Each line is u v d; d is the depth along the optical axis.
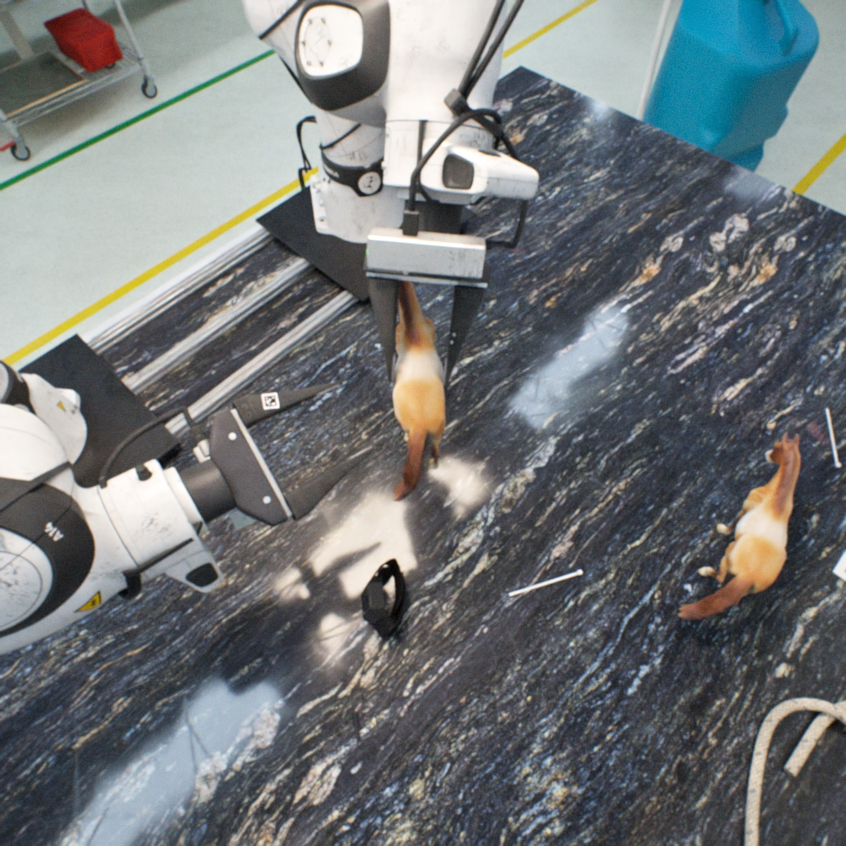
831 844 0.557
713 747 0.600
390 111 0.421
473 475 0.765
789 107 2.568
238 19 3.042
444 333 0.891
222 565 0.706
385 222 0.947
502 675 0.638
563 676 0.637
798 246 0.980
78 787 0.589
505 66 2.772
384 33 0.393
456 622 0.668
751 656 0.645
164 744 0.607
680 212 1.028
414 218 0.400
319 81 0.426
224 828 0.569
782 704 0.612
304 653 0.652
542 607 0.675
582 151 1.122
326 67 0.419
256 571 0.702
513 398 0.827
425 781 0.587
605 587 0.687
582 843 0.559
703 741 0.603
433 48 0.380
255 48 2.887
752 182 1.068
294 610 0.677
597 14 3.022
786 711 0.607
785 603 0.674
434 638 0.659
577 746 0.602
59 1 3.172
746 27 1.814
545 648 0.652
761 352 0.864
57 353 0.847
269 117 2.578
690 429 0.797
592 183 1.072
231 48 2.890
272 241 1.002
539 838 0.562
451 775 0.590
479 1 0.372
